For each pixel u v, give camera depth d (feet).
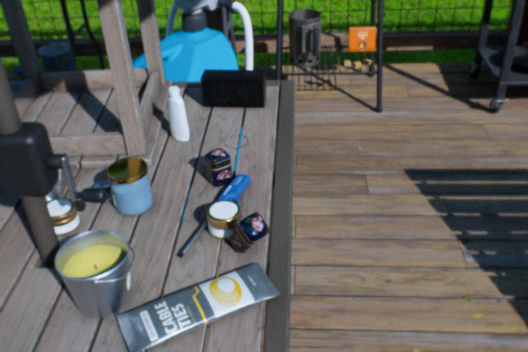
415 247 7.007
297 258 6.948
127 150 4.336
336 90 10.567
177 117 4.514
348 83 10.774
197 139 4.647
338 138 9.176
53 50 11.091
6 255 3.599
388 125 9.433
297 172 8.446
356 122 9.566
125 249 3.179
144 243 3.629
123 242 3.174
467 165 8.382
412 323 6.051
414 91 10.380
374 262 6.828
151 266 3.453
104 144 4.344
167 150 4.531
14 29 4.998
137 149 4.330
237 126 4.789
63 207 3.719
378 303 6.301
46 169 3.116
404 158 8.613
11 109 2.954
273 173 4.309
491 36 10.976
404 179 8.175
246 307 3.115
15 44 5.075
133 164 3.815
